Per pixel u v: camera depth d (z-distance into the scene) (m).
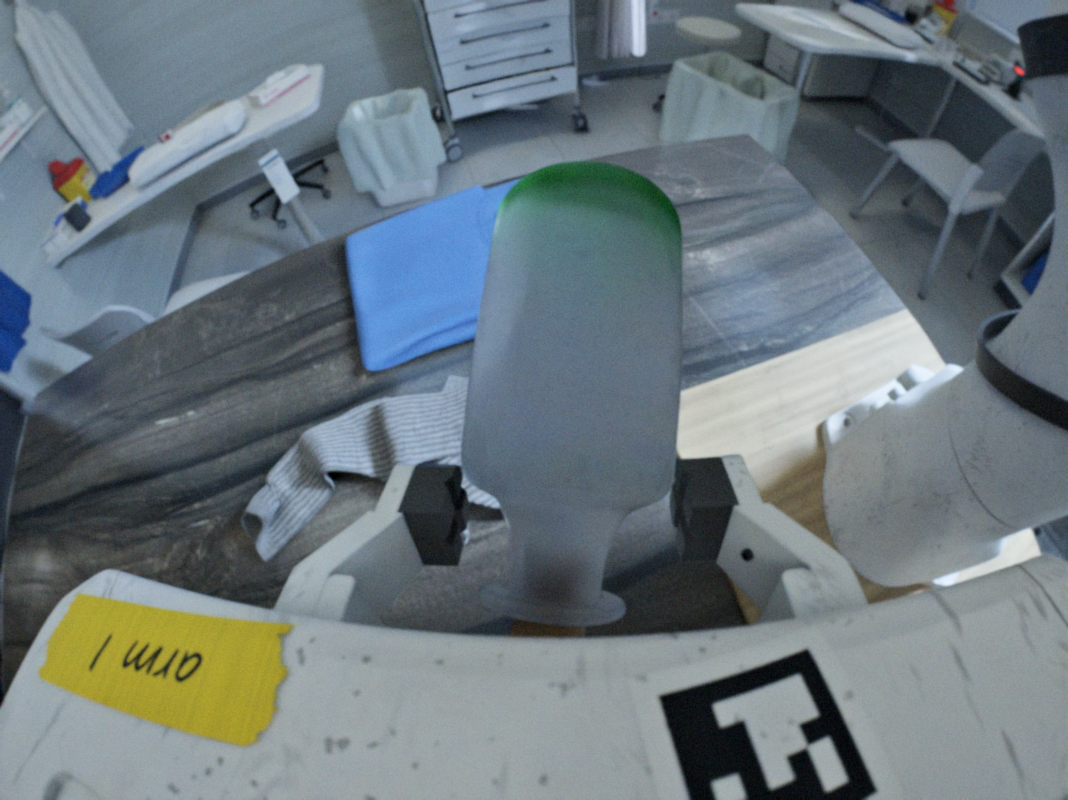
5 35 0.609
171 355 0.472
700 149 0.542
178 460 0.401
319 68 1.258
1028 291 1.295
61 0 0.834
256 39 1.553
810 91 2.110
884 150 1.940
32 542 0.366
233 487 0.381
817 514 0.312
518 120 2.204
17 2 0.601
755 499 0.081
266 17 1.479
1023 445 0.136
